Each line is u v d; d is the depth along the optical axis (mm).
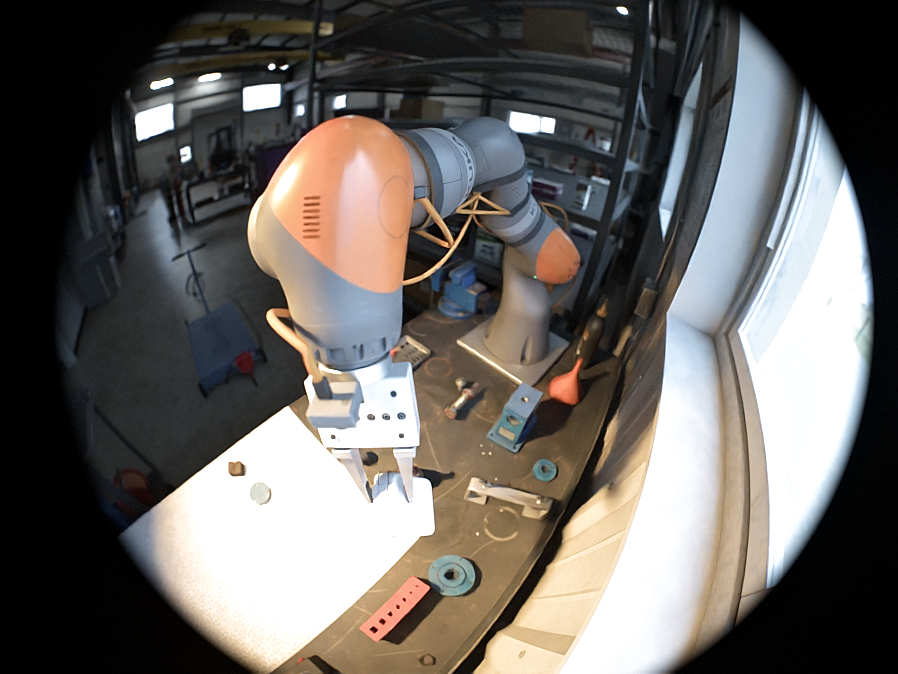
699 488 254
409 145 314
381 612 350
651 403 493
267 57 8139
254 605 300
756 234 384
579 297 1376
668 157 1872
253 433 661
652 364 565
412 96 2696
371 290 218
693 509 232
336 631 316
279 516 501
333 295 205
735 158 350
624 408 651
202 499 453
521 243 719
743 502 190
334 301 206
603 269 1921
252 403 1629
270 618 290
